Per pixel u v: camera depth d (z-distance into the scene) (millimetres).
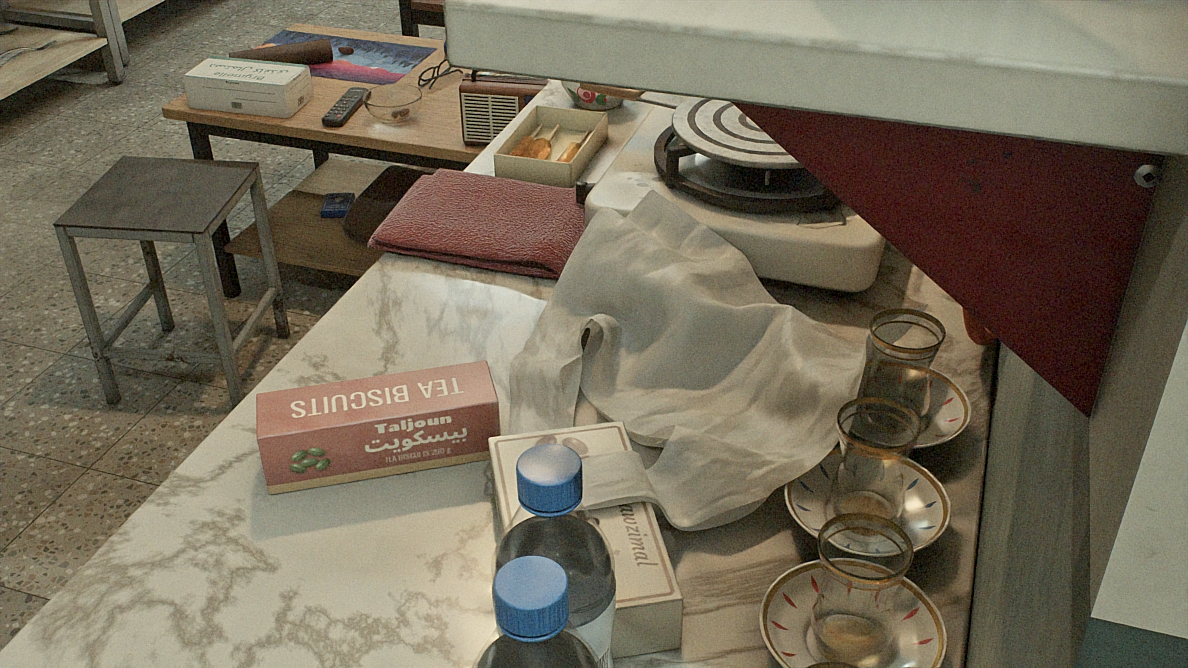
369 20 4316
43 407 2410
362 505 863
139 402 2421
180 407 2406
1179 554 309
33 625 770
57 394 2446
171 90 3787
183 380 2483
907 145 363
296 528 843
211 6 4462
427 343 1035
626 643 736
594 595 588
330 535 837
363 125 2386
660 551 757
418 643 755
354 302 1091
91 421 2371
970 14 312
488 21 325
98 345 2332
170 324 2627
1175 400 285
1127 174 346
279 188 3210
